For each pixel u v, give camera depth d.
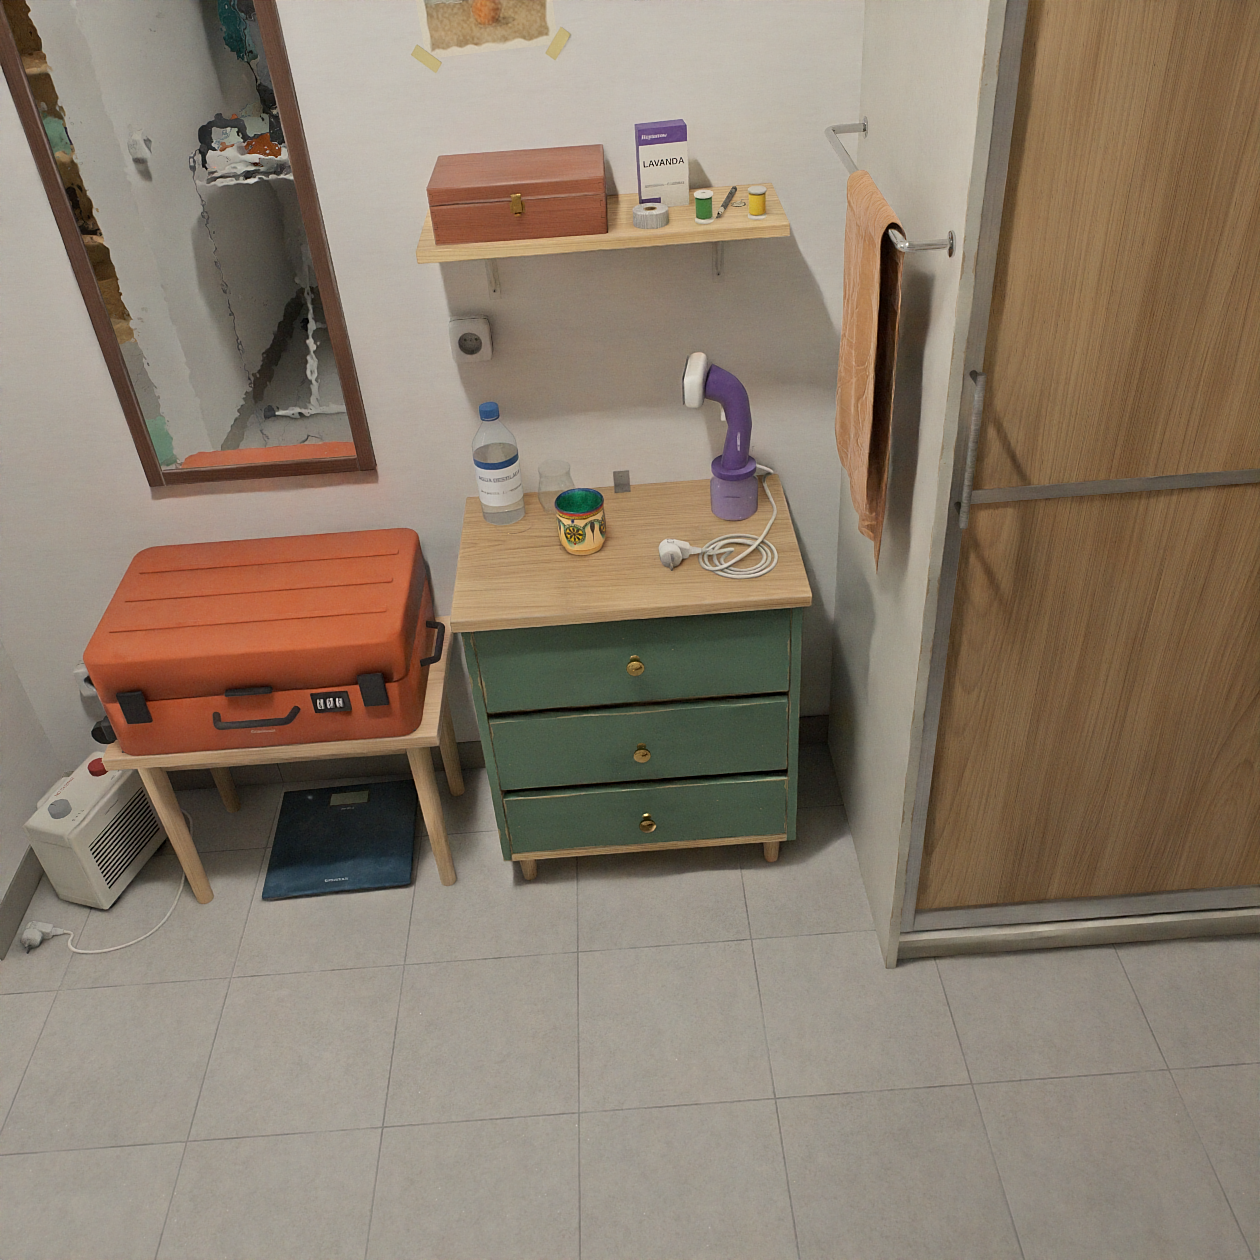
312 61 1.800
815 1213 1.844
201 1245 1.864
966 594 1.707
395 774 2.684
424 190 1.921
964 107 1.335
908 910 2.109
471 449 2.206
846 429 1.778
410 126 1.862
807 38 1.810
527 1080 2.057
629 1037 2.112
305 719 2.085
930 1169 1.888
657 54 1.814
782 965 2.213
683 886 2.377
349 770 2.671
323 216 1.939
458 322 2.028
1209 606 1.738
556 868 2.435
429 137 1.873
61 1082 2.110
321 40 1.783
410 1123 2.006
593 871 2.422
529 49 1.803
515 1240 1.840
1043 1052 2.038
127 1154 1.994
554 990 2.200
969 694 1.821
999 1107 1.964
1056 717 1.858
